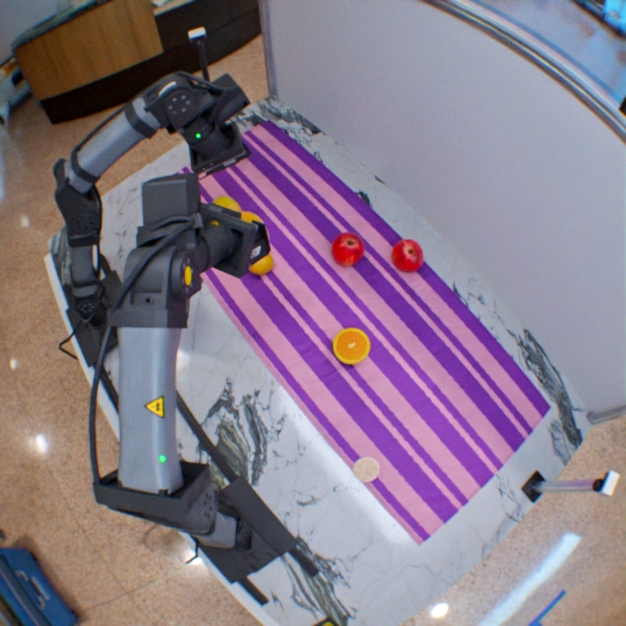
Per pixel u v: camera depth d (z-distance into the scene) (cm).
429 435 77.4
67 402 155.5
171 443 33.3
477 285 91.2
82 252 62.1
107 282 89.0
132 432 31.4
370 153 99.3
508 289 85.0
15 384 157.1
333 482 73.9
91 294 72.8
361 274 92.2
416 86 68.8
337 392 81.5
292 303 89.4
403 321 87.6
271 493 72.9
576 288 64.3
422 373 82.8
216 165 65.4
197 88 53.0
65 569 118.1
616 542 118.4
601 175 45.0
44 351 165.4
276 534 67.0
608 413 69.3
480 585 121.8
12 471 137.0
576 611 103.0
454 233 91.1
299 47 89.4
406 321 87.6
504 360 83.5
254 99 234.2
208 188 102.9
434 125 72.8
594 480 48.5
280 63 102.4
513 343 85.2
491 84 53.2
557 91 42.6
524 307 83.1
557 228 61.0
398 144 87.2
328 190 102.0
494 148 63.2
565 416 77.4
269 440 77.5
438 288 90.8
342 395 81.2
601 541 121.1
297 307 89.0
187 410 77.7
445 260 93.9
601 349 64.9
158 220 39.1
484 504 70.5
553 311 74.3
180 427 78.1
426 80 65.3
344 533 69.4
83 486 139.4
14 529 122.1
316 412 79.8
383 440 77.3
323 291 90.5
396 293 90.3
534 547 126.9
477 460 74.7
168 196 38.1
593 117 39.7
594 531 124.7
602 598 102.3
